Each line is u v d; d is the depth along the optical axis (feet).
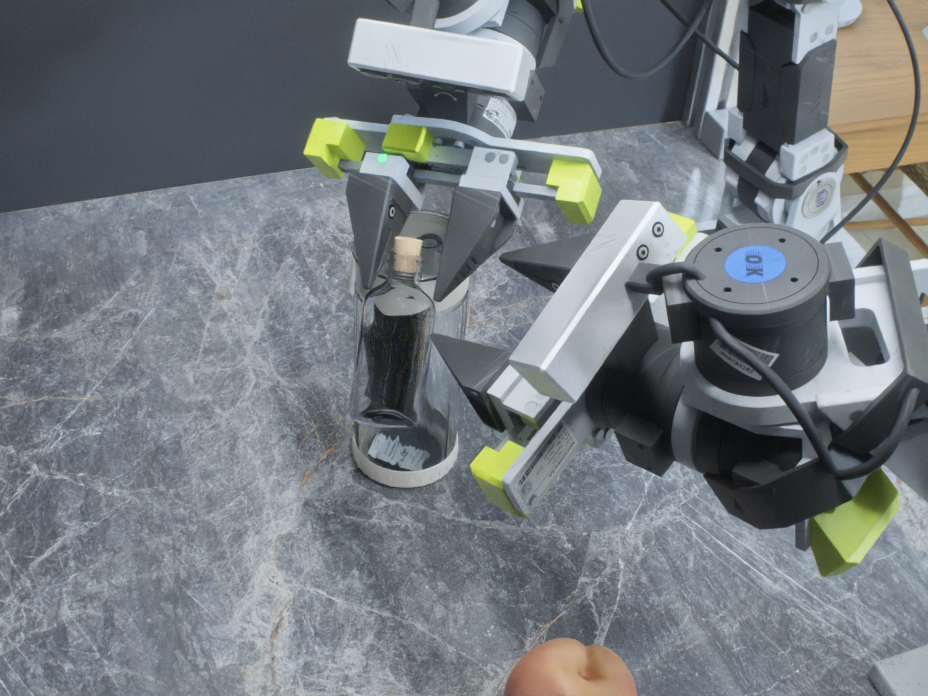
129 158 3.575
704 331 1.520
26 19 3.178
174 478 2.799
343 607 2.556
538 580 2.645
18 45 3.219
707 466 1.699
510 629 2.541
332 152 2.234
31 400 2.959
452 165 2.140
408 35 1.969
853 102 5.561
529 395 1.809
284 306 3.296
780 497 1.573
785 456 1.581
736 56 3.924
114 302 3.265
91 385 3.015
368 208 2.129
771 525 1.610
